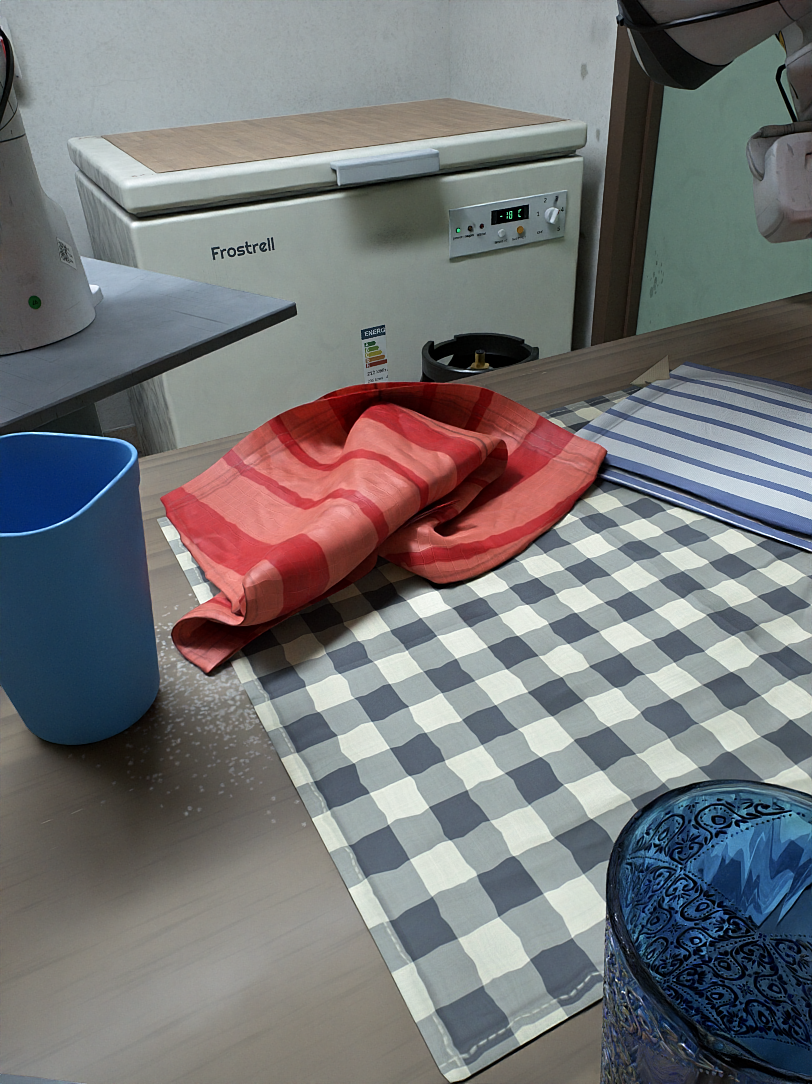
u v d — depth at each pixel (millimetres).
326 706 322
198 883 262
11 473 306
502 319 1984
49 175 2068
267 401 1809
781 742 298
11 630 273
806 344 603
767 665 329
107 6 1962
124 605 290
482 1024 223
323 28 2190
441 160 1726
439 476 405
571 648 343
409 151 1678
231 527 426
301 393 1836
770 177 664
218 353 1709
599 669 333
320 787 290
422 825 275
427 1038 221
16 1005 234
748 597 366
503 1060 217
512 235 1884
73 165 2080
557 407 535
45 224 657
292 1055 220
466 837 271
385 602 374
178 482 474
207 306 730
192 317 707
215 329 681
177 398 1714
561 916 247
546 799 282
